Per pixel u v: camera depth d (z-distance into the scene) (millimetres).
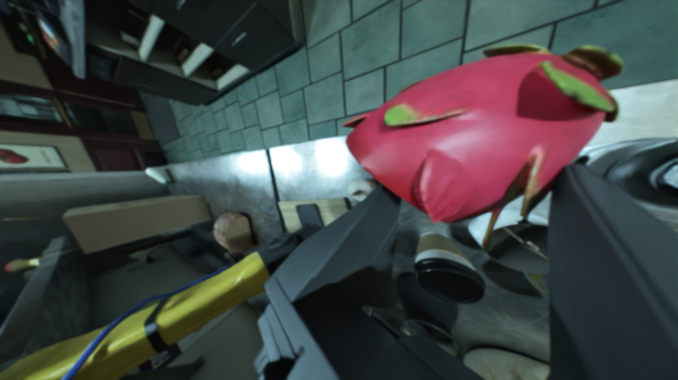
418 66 849
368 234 61
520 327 215
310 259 51
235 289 182
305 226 336
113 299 585
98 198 812
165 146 3456
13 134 2309
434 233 226
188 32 954
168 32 1315
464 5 706
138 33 1087
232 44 1026
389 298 86
